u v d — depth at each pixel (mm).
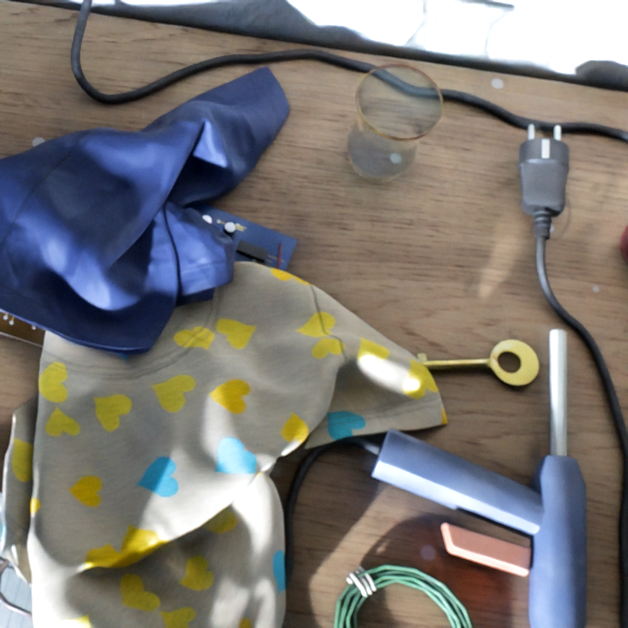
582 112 1209
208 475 1004
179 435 1029
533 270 1139
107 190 1130
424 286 1130
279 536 1007
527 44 1203
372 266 1137
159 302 1104
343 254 1141
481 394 1090
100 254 1088
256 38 1235
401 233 1151
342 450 1066
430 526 1041
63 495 1015
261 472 1013
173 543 1010
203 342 1085
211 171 1148
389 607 1014
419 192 1169
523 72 1236
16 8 1243
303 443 1068
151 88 1201
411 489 1040
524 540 1038
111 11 1253
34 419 1063
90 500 1018
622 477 1062
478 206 1165
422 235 1151
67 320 1094
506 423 1079
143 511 999
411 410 1077
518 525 1020
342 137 1191
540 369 1100
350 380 1081
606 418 1083
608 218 1163
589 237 1154
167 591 995
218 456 1013
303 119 1199
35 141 1182
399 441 1042
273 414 1033
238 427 1021
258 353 1086
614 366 1103
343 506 1046
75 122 1191
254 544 1002
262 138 1169
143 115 1196
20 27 1234
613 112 1210
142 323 1100
